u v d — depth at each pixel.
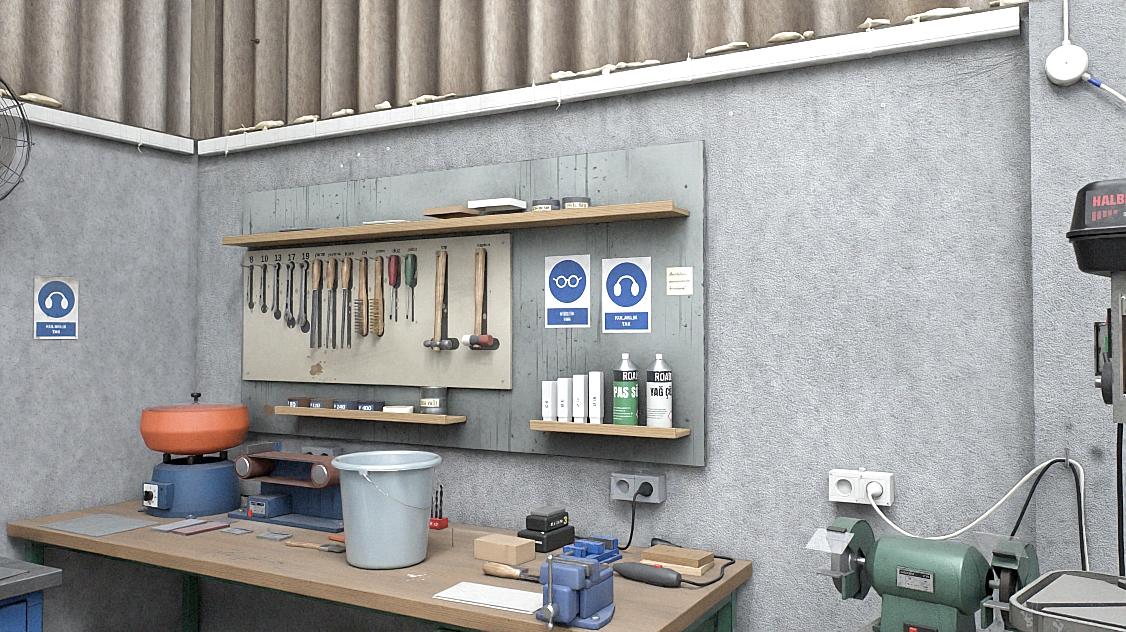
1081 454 1.868
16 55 2.876
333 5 3.158
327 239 2.958
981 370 2.055
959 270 2.083
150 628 3.235
